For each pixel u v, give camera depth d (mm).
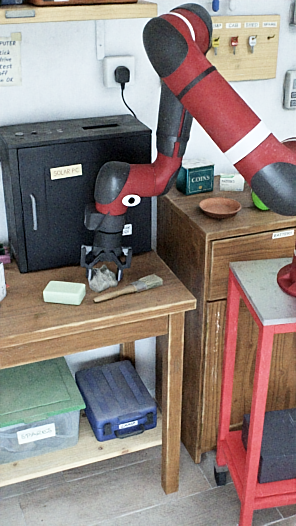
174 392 1872
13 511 1983
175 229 2002
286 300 1568
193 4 1412
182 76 1303
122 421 1980
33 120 1855
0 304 1682
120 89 1913
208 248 1809
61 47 1795
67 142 1707
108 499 2034
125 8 1615
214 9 1875
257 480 1825
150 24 1311
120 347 2287
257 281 1652
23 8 1524
